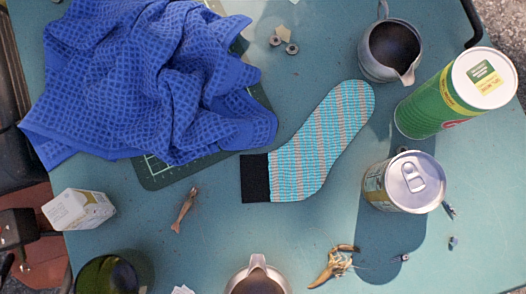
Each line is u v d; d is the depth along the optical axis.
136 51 0.511
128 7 0.519
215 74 0.505
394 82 0.561
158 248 0.521
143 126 0.520
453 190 0.535
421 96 0.453
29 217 0.942
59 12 0.579
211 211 0.530
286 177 0.533
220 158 0.539
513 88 0.376
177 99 0.489
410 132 0.524
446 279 0.515
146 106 0.541
